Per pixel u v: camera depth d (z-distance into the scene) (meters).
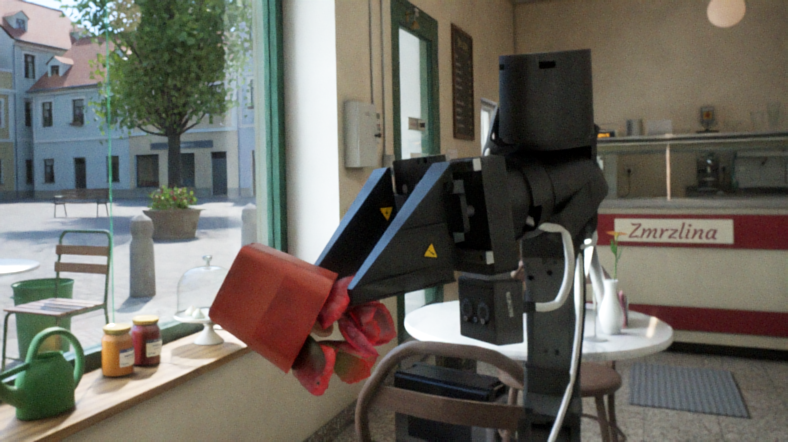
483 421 1.150
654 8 6.743
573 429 0.750
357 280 0.399
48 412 1.668
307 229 3.192
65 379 1.711
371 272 0.405
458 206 0.420
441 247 0.425
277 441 2.574
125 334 2.013
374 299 0.404
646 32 6.777
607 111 6.943
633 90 6.835
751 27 6.386
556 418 0.757
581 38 7.044
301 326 0.393
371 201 0.473
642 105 6.801
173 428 2.018
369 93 3.494
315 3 3.160
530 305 0.471
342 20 3.201
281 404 2.607
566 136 0.459
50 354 1.762
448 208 0.430
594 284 2.043
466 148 5.337
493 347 1.611
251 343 0.401
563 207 0.468
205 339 2.363
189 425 2.088
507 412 1.136
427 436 2.746
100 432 1.752
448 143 4.859
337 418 3.051
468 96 5.385
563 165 0.474
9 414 1.700
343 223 0.471
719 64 6.504
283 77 3.230
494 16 6.425
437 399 1.186
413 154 4.195
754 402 3.363
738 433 2.979
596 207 0.481
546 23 7.195
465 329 0.480
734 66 6.450
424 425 2.755
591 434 3.004
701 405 3.319
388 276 0.410
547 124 0.459
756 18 6.368
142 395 1.853
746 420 3.129
